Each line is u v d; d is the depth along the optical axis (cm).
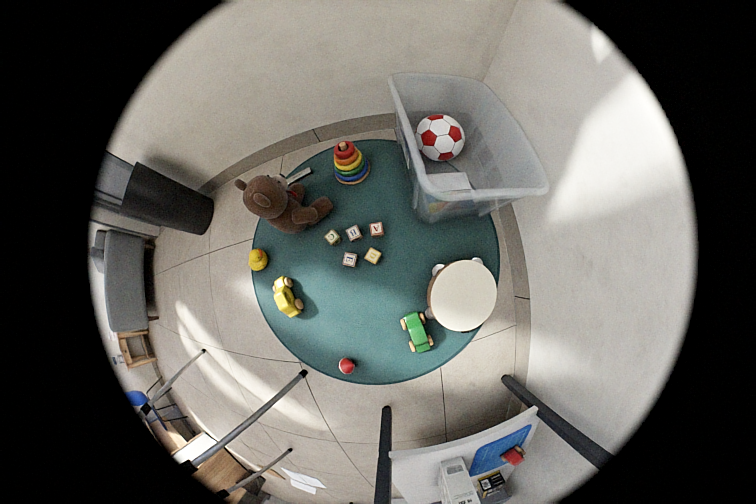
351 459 35.6
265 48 11.2
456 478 11.7
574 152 16.3
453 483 10.3
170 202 24.7
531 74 15.0
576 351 18.7
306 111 36.7
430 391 42.0
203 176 39.5
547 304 30.9
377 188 49.5
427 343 40.5
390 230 47.8
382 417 35.2
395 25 14.3
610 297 12.7
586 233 18.6
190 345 40.7
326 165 50.7
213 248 47.8
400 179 49.8
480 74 28.0
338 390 42.0
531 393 27.1
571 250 23.1
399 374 42.5
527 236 37.3
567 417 12.2
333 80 28.6
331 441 37.6
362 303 45.3
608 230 13.3
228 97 18.3
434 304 40.6
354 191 49.4
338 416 40.2
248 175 51.7
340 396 41.6
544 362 28.5
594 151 11.8
